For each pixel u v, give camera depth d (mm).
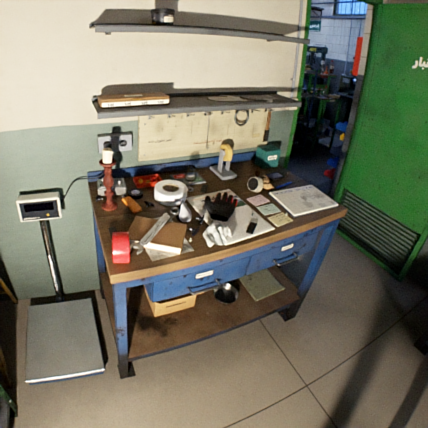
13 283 1579
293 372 1127
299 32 1473
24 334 1396
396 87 1564
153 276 927
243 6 1350
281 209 1184
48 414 983
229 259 1009
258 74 1516
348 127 2107
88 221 1554
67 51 1215
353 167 1993
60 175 1413
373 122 1783
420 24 1320
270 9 1395
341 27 5101
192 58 1381
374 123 1775
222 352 1301
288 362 1186
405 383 919
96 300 1680
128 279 885
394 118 1605
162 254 954
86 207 1518
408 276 1571
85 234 1580
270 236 1016
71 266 1641
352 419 842
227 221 1125
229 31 1122
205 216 1165
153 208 1232
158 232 1029
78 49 1225
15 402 1016
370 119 1807
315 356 1187
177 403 1051
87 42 1224
